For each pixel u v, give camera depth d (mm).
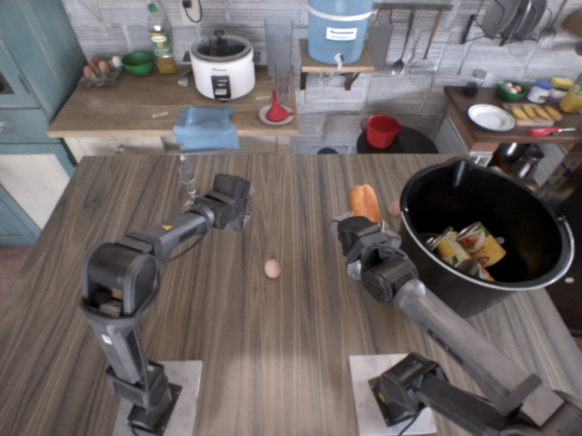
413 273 542
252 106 1354
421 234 1043
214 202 720
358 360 787
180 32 1464
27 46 1154
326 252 1000
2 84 1268
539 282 660
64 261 953
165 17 1398
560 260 696
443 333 462
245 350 810
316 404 739
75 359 783
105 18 1404
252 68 1329
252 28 1462
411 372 628
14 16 1092
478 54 1579
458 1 1412
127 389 599
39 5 1212
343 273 955
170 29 1445
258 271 952
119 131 1232
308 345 822
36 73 1200
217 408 728
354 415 727
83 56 1502
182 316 860
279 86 1458
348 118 1838
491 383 409
